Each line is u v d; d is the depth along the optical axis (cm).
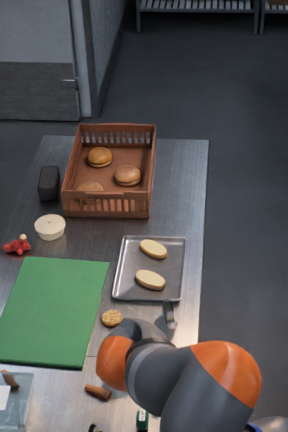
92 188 262.0
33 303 222.8
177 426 115.3
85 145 293.0
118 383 149.6
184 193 268.1
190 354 125.9
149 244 242.0
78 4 438.6
